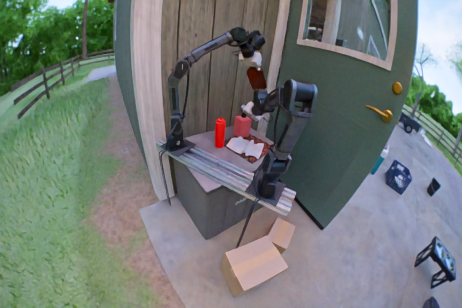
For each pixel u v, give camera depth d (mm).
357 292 628
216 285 766
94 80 4971
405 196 1374
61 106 2839
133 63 669
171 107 719
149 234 979
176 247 937
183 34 701
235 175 764
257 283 566
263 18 883
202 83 926
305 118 421
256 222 1154
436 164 2373
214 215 853
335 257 896
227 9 733
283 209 599
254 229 1104
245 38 595
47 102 3165
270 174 595
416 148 2971
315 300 659
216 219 894
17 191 837
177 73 617
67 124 2026
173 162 1050
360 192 1454
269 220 1173
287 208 595
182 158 798
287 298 696
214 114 1106
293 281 786
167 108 882
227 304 674
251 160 891
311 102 420
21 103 3189
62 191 1089
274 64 1144
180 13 626
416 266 545
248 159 896
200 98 975
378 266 746
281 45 1076
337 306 586
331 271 811
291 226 1027
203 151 851
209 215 830
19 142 1402
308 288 736
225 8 724
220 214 888
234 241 1017
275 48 1061
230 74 1003
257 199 655
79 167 1367
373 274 704
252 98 1235
